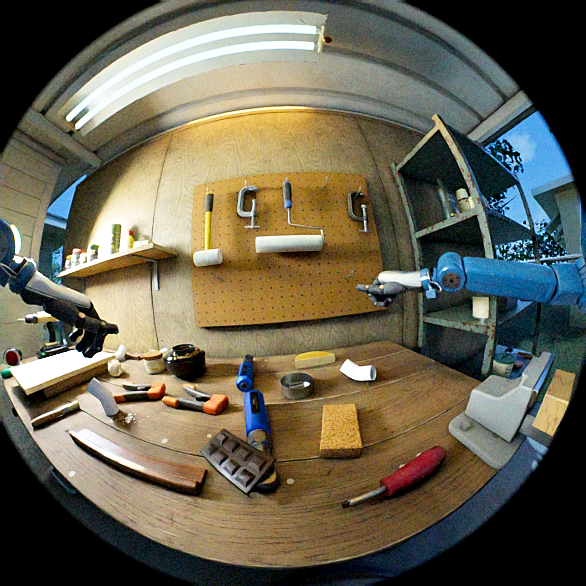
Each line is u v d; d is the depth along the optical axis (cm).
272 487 12.2
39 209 36.0
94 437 11.9
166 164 66.5
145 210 66.0
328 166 67.3
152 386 33.5
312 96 65.2
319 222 64.1
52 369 19.1
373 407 27.0
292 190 64.2
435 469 8.1
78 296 17.6
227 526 6.4
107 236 65.5
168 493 9.0
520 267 14.5
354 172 67.4
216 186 63.9
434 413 18.9
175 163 66.6
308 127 67.7
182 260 65.9
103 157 67.7
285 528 6.7
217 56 24.1
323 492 11.3
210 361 60.4
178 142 66.8
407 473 9.0
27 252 32.3
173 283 65.7
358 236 64.2
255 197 64.0
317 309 63.6
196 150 66.8
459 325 42.0
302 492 11.8
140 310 65.2
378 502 7.9
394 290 42.1
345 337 66.1
